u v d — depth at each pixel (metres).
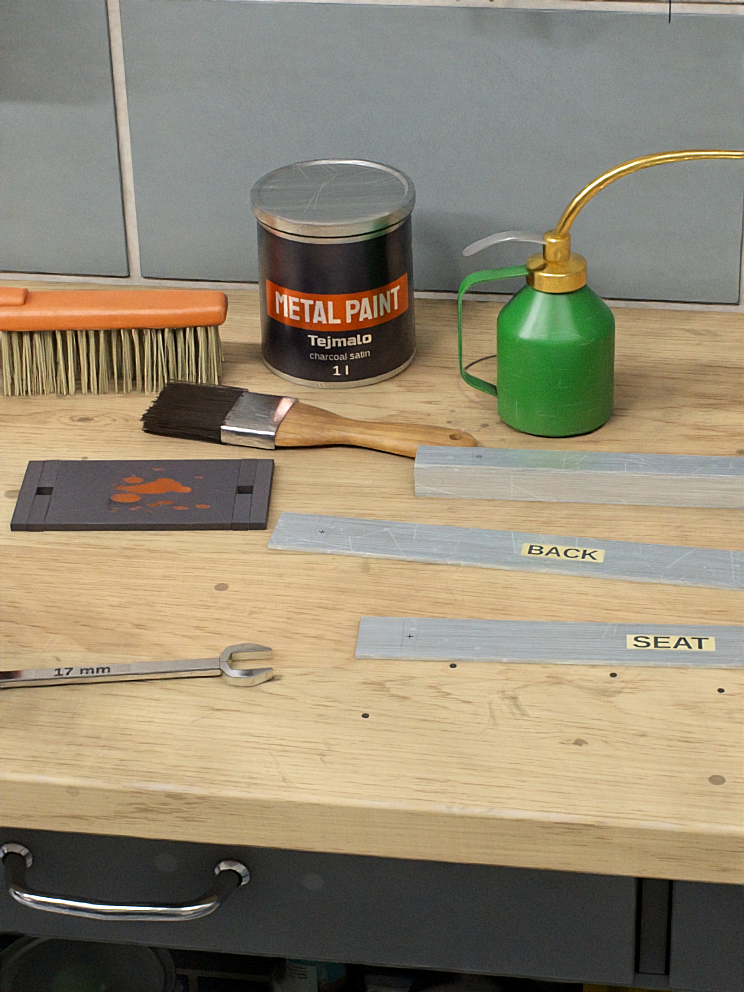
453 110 1.772
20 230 1.874
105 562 1.545
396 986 2.197
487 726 1.388
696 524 1.565
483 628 1.466
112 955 1.985
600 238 1.805
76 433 1.685
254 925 1.463
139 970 1.969
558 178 1.786
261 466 1.629
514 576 1.519
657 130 1.756
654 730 1.381
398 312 1.722
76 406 1.718
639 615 1.479
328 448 1.659
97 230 1.864
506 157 1.784
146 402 1.720
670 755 1.361
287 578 1.524
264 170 1.818
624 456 1.591
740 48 1.717
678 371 1.738
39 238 1.875
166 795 1.351
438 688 1.421
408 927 1.446
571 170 1.781
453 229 1.819
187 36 1.775
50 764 1.369
